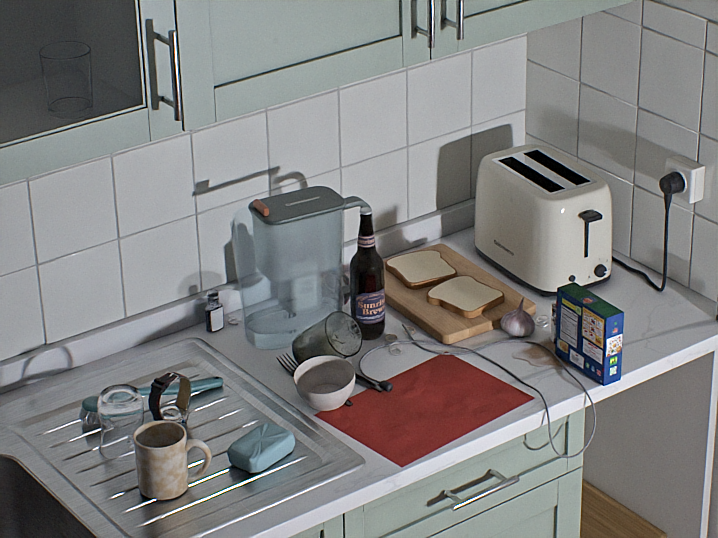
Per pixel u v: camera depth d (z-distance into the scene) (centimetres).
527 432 305.6
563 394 305.2
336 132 333.8
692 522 350.9
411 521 297.5
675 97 325.1
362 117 336.1
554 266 331.0
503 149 360.8
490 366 313.6
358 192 342.2
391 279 337.8
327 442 293.2
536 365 313.6
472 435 294.7
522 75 356.7
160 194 315.2
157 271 320.8
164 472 277.9
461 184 357.4
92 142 266.5
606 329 302.1
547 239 329.1
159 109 271.4
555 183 333.3
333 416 300.4
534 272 333.8
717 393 336.9
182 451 278.4
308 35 284.0
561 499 317.4
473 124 353.5
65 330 313.6
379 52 292.7
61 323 312.6
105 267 313.9
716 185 323.1
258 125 322.5
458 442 293.0
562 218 327.3
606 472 368.3
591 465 371.7
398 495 292.2
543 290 333.7
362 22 289.5
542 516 317.3
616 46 333.8
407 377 310.8
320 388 306.0
